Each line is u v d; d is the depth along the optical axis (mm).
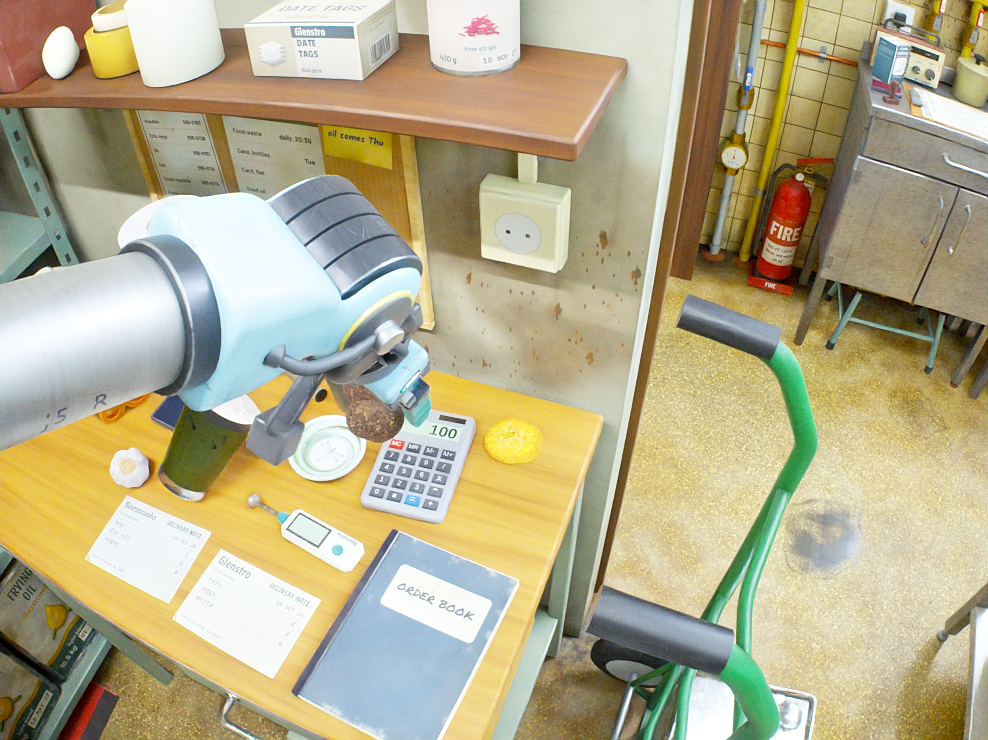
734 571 840
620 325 778
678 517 1662
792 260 2180
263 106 512
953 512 1620
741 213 2279
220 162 799
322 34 502
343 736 592
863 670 1350
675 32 523
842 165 1778
